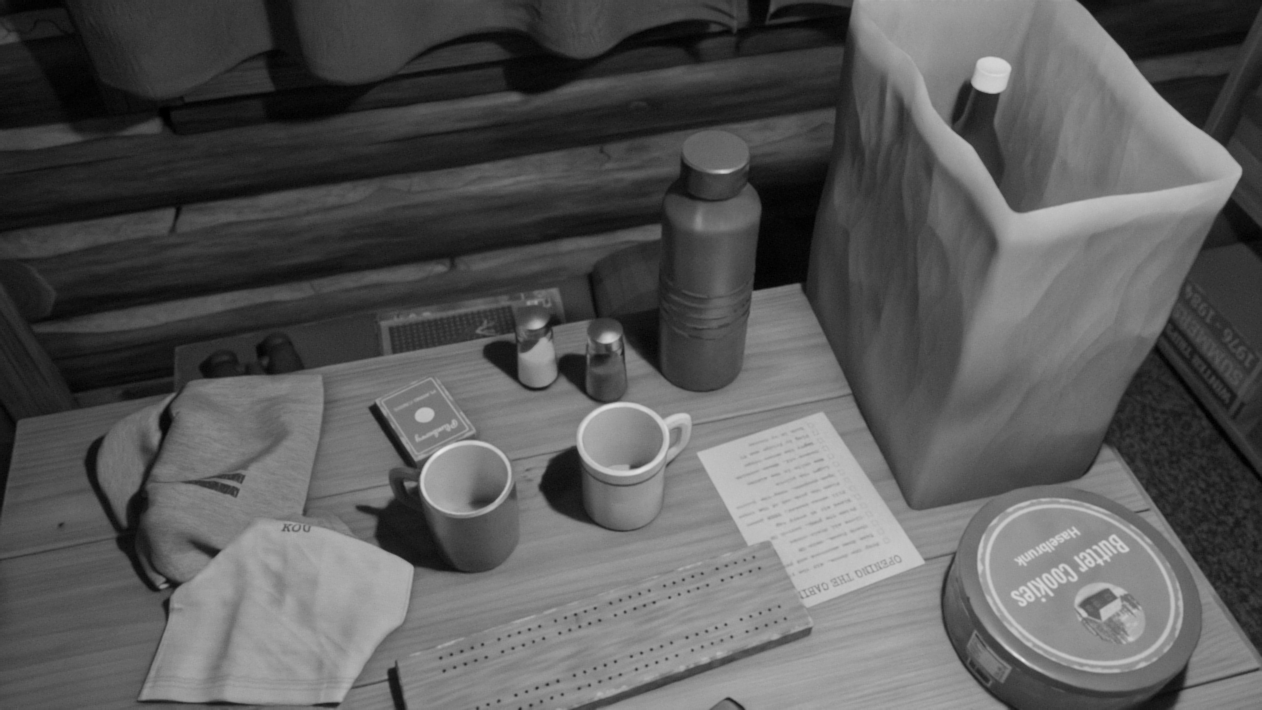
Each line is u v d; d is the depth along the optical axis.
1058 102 0.960
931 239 0.857
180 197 1.601
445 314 1.582
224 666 0.875
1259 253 1.995
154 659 0.890
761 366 1.117
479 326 1.565
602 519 0.971
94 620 0.918
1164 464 1.960
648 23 1.409
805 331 1.151
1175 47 1.870
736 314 1.020
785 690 0.875
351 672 0.870
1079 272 0.799
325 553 0.931
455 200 1.733
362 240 1.727
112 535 0.976
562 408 1.078
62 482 1.016
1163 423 2.025
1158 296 0.836
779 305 1.178
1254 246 2.008
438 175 1.721
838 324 1.105
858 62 0.936
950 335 0.849
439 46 1.469
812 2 1.459
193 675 0.879
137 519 0.975
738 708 0.860
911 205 0.880
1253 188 1.789
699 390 1.088
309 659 0.883
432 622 0.916
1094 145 0.918
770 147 1.818
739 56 1.663
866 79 0.929
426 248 1.775
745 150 0.920
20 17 1.372
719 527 0.982
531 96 1.624
